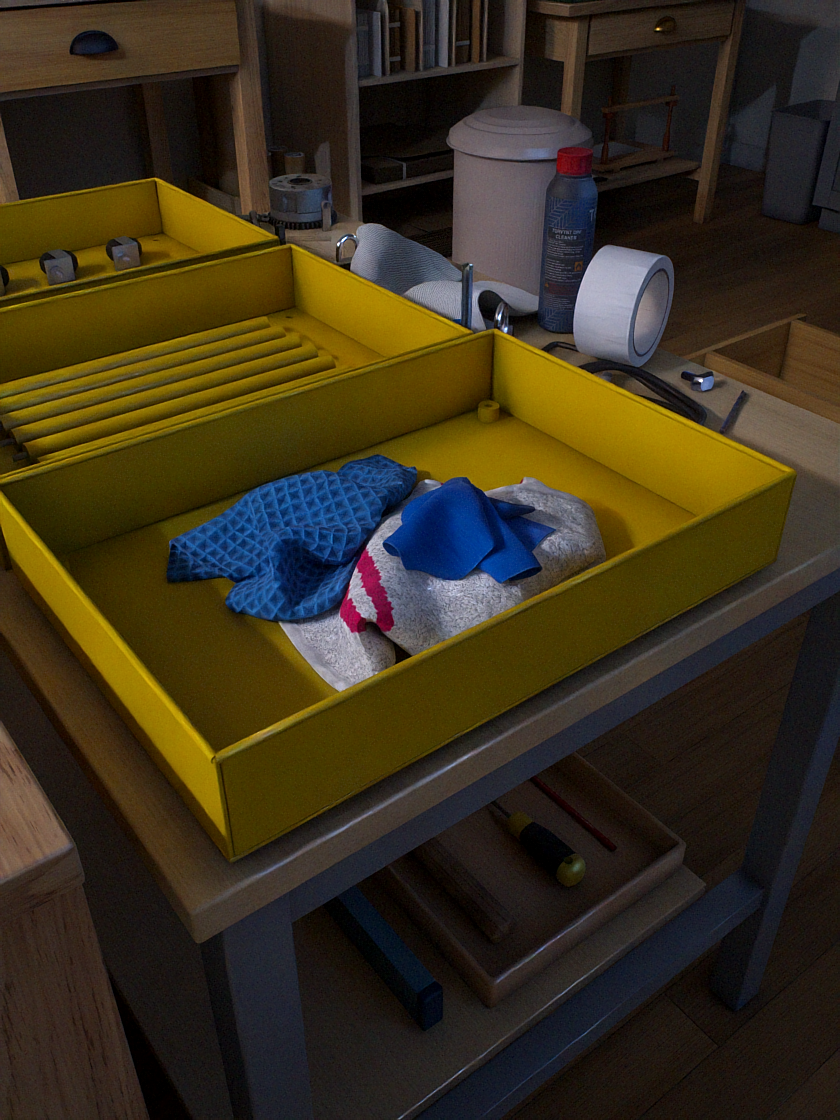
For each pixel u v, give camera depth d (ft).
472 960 3.139
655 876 3.459
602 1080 3.767
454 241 8.551
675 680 2.446
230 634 2.071
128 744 1.887
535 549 2.077
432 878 3.526
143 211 4.252
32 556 2.027
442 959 3.289
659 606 2.070
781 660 5.701
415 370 2.692
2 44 6.577
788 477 2.147
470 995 3.187
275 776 1.584
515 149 7.710
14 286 3.816
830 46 12.839
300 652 2.020
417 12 9.084
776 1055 3.845
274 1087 2.109
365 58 8.994
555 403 2.701
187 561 2.265
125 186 4.158
